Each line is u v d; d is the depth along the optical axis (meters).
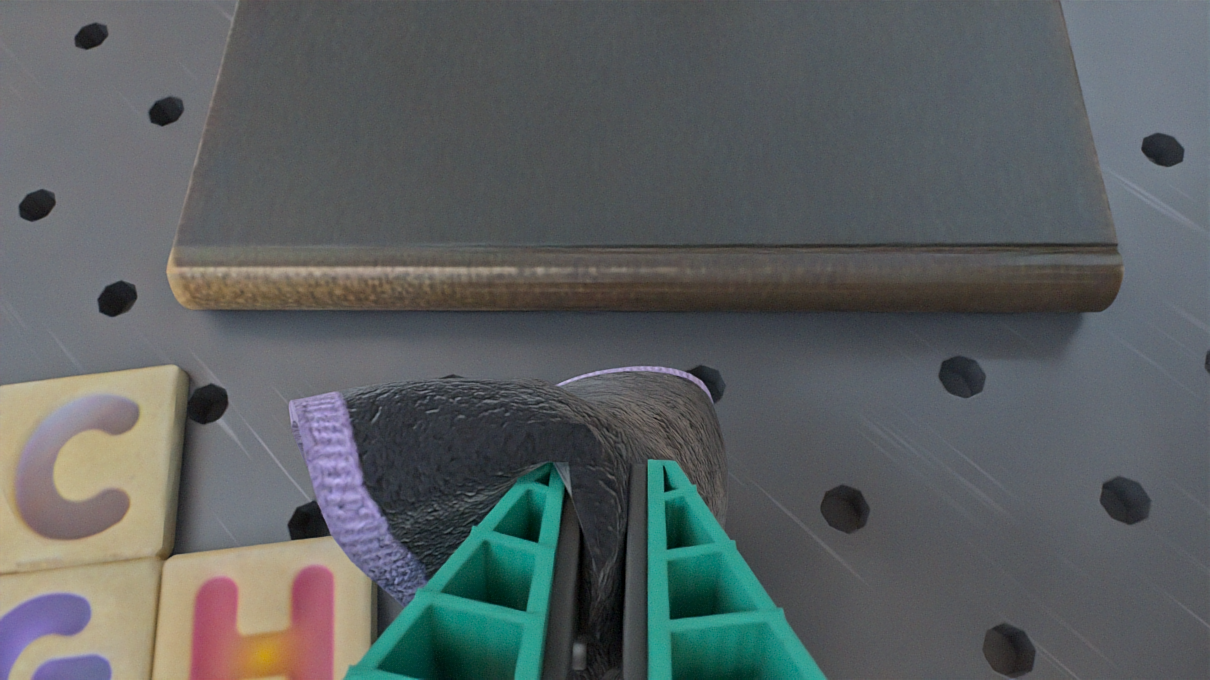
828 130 0.246
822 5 0.265
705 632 0.071
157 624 0.218
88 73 0.303
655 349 0.247
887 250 0.231
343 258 0.239
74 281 0.268
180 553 0.232
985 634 0.211
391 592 0.095
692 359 0.245
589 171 0.245
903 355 0.241
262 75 0.267
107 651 0.214
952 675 0.208
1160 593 0.212
